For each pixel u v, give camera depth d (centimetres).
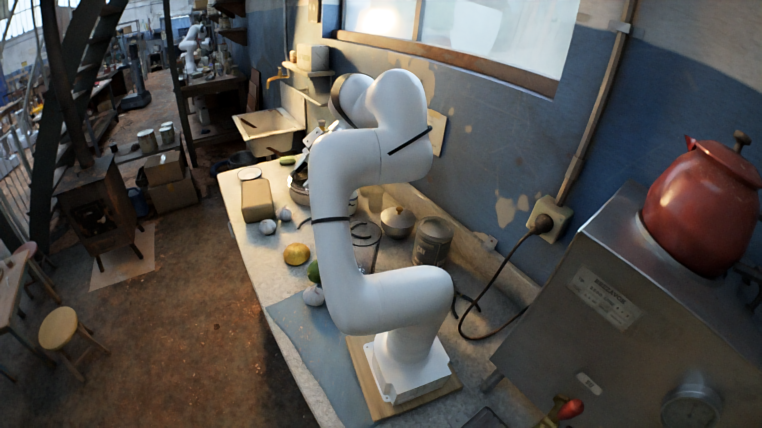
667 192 23.2
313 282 68.1
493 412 45.8
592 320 26.7
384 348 48.2
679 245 21.4
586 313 27.3
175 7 736.2
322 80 129.9
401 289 34.9
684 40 26.8
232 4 224.0
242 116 176.9
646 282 21.0
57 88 97.7
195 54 418.4
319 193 33.7
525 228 63.9
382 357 47.0
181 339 127.0
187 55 282.2
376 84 37.8
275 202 95.7
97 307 126.4
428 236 71.2
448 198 83.3
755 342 13.0
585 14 38.4
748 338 13.6
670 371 19.1
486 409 47.1
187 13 732.0
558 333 31.0
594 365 27.2
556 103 49.3
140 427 83.9
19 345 82.9
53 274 132.8
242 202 83.7
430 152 38.6
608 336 25.2
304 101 153.9
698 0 22.2
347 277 32.7
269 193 89.2
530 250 64.2
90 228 130.4
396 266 77.6
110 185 135.9
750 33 17.4
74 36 101.9
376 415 44.4
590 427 28.2
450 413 46.8
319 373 51.4
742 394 11.8
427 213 90.0
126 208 157.6
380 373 45.8
